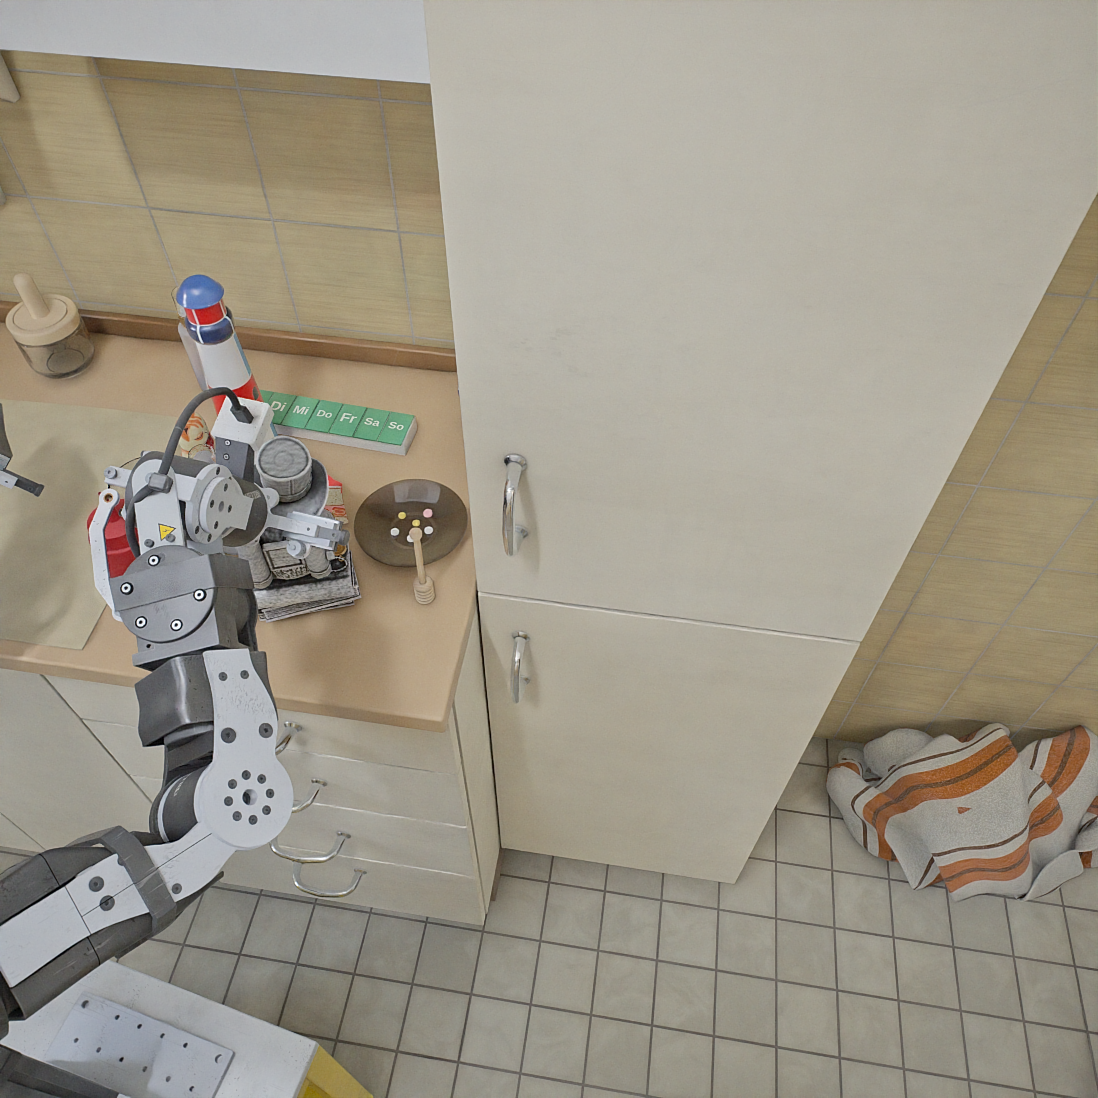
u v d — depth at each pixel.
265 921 1.568
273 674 0.890
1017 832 1.486
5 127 1.003
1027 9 0.461
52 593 0.947
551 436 0.753
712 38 0.494
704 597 0.896
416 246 1.041
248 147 0.976
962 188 0.538
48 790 1.270
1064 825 1.516
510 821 1.445
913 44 0.481
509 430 0.755
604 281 0.627
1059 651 1.451
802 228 0.573
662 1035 1.463
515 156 0.565
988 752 1.532
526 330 0.671
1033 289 0.582
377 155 0.960
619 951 1.541
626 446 0.749
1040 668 1.495
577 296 0.640
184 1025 1.045
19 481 0.861
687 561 0.855
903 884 1.614
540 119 0.544
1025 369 1.044
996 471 1.173
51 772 1.208
